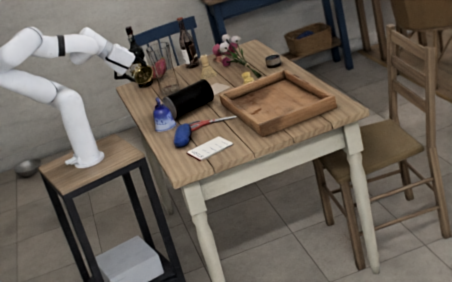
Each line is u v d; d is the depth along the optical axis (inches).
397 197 136.88
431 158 115.09
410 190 134.02
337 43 199.61
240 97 120.04
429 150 114.54
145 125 120.80
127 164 111.89
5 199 181.35
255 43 145.87
